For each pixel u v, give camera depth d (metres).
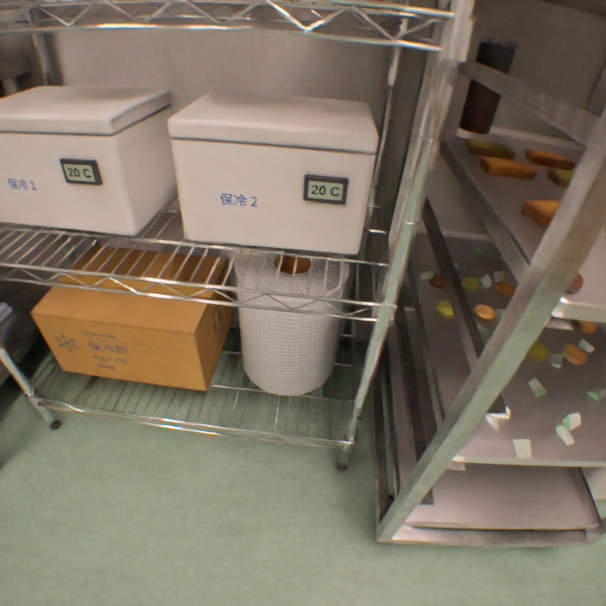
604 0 0.407
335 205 0.553
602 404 0.529
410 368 0.735
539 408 0.519
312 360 0.798
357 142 0.490
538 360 0.590
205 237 0.602
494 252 0.858
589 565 0.720
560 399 0.533
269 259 0.761
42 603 0.599
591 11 0.539
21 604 0.591
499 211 0.429
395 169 0.847
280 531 0.762
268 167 0.520
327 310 0.720
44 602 0.601
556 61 0.665
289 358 0.774
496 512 0.636
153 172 0.633
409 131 0.758
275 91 0.756
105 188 0.552
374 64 0.708
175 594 0.649
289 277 0.719
